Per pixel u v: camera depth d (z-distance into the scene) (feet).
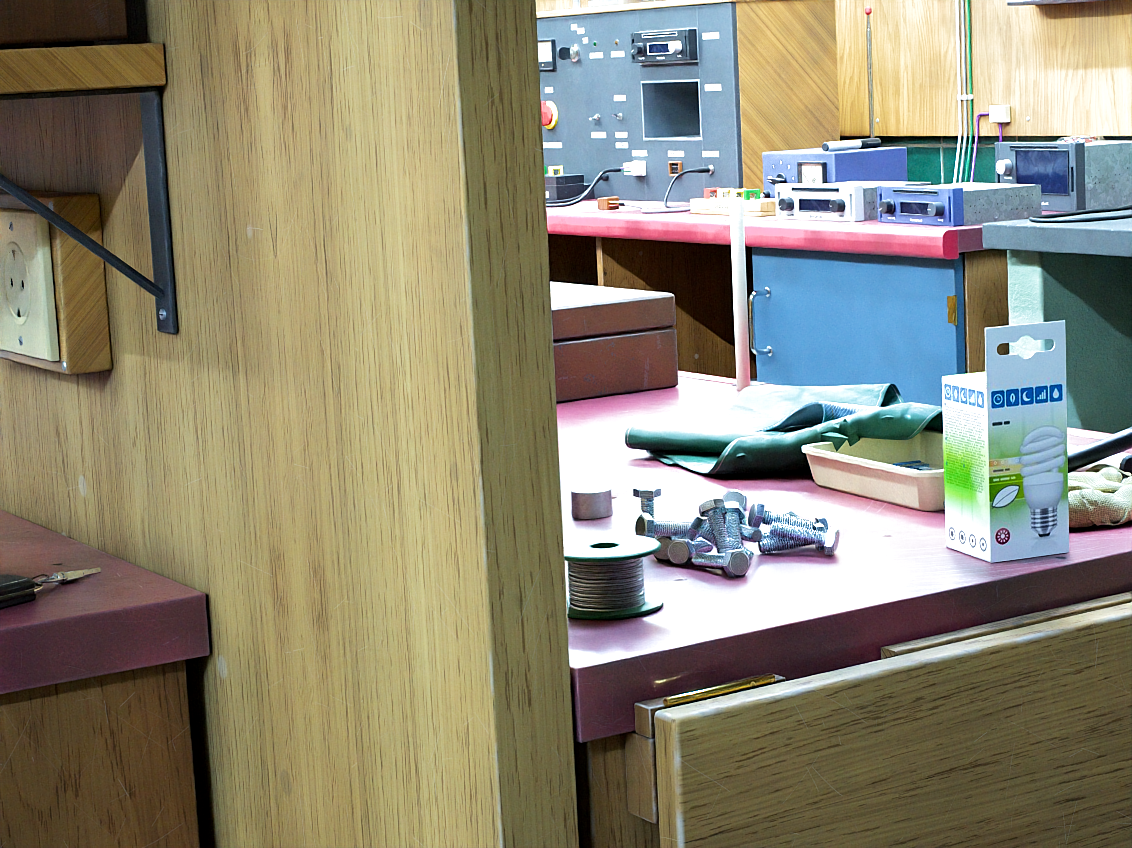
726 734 3.309
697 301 14.118
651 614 3.586
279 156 3.591
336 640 3.631
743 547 4.044
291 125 3.542
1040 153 11.811
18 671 3.876
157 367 4.127
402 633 3.433
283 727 3.848
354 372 3.462
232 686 4.013
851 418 4.625
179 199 3.948
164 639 4.012
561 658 3.277
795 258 12.027
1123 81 12.572
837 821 3.437
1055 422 3.828
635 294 6.074
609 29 14.519
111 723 4.010
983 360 11.141
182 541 4.127
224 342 3.860
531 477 3.220
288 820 3.879
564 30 14.962
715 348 14.226
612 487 4.683
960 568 3.794
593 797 3.367
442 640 3.328
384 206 3.315
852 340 11.712
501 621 3.217
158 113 3.957
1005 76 13.348
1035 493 3.832
